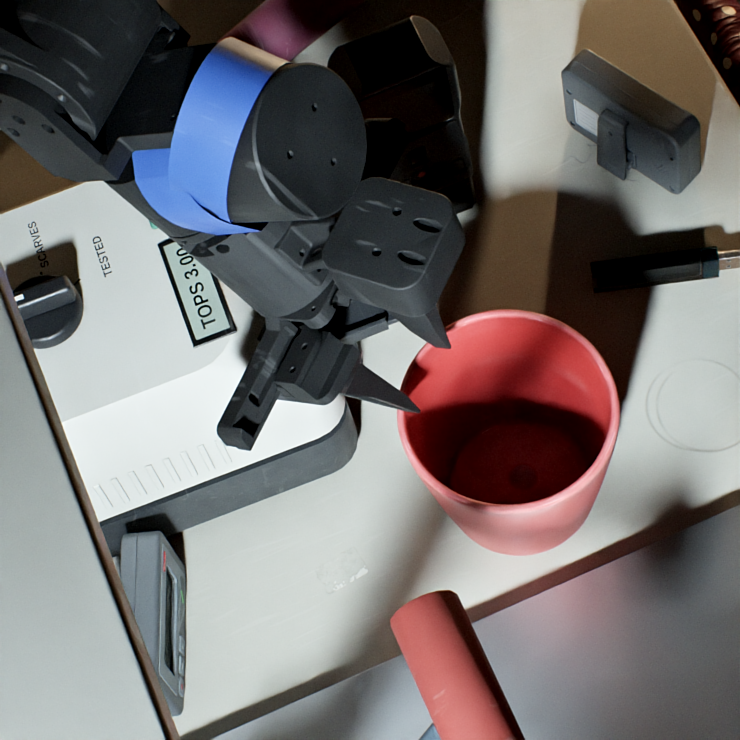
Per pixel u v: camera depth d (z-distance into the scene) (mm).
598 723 992
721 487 1056
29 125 822
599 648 1009
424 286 842
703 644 1003
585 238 1134
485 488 1065
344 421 1049
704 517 1050
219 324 981
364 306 1075
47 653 460
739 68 1261
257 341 981
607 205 1142
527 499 1059
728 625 1005
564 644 1013
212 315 983
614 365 1096
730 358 1088
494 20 1210
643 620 1013
